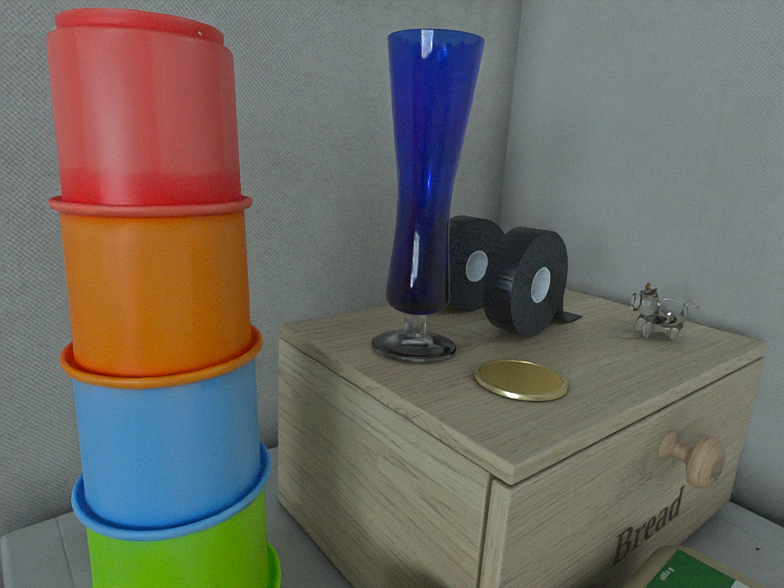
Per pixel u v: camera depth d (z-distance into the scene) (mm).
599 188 600
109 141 193
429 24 575
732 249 502
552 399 314
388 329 423
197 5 431
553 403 311
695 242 527
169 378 211
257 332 265
